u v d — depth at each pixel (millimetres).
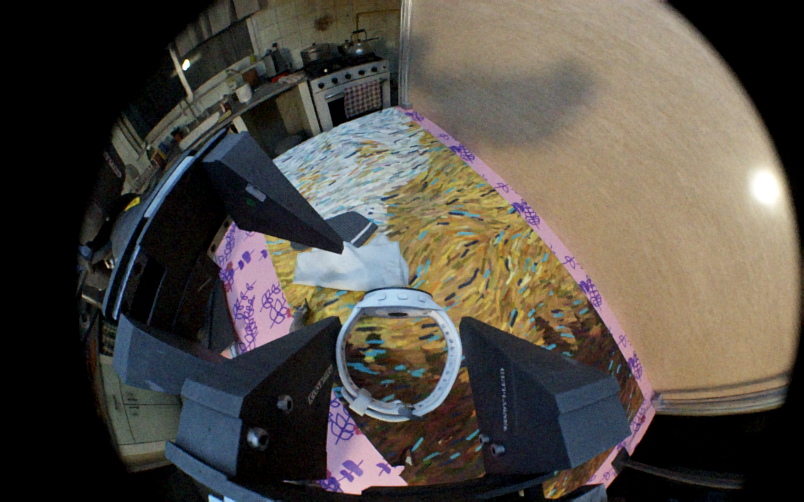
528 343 82
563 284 474
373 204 486
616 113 213
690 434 943
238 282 387
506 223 508
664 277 293
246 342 350
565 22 140
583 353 425
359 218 464
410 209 491
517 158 473
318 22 629
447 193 518
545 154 401
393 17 882
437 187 522
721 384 176
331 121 1144
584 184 366
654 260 303
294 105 1197
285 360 56
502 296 446
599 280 466
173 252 54
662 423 1157
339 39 879
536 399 51
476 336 104
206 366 52
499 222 507
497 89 369
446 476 319
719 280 170
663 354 349
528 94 324
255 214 97
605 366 419
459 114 516
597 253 433
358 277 400
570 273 487
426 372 383
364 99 1091
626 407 387
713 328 200
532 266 478
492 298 442
